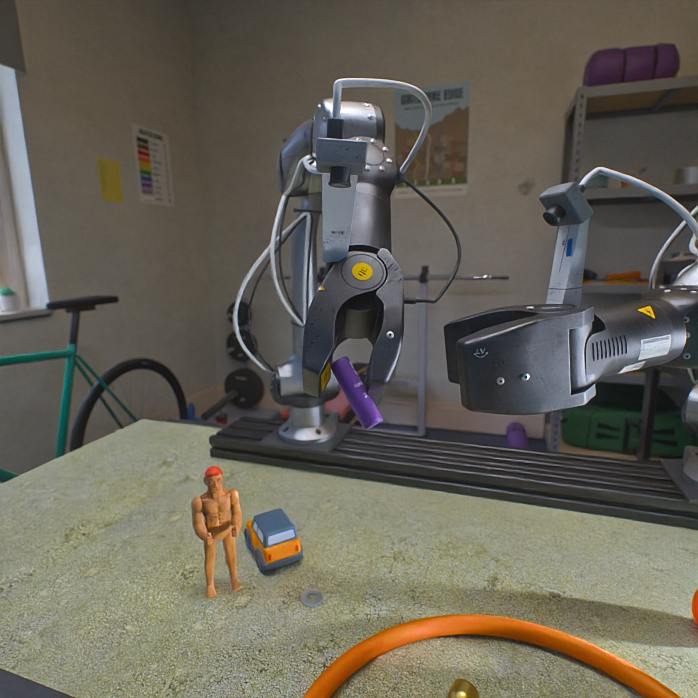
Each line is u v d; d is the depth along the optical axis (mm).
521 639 448
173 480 790
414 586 530
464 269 2748
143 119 2635
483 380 385
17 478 807
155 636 467
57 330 2184
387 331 385
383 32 2626
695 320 426
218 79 2982
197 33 2964
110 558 589
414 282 2854
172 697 402
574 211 417
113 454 898
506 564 564
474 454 775
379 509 690
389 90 2678
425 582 536
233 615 492
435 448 802
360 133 507
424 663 431
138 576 555
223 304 3305
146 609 503
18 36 1929
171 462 859
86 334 2338
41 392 2121
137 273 2646
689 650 440
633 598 506
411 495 727
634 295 2502
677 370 1736
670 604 497
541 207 2556
